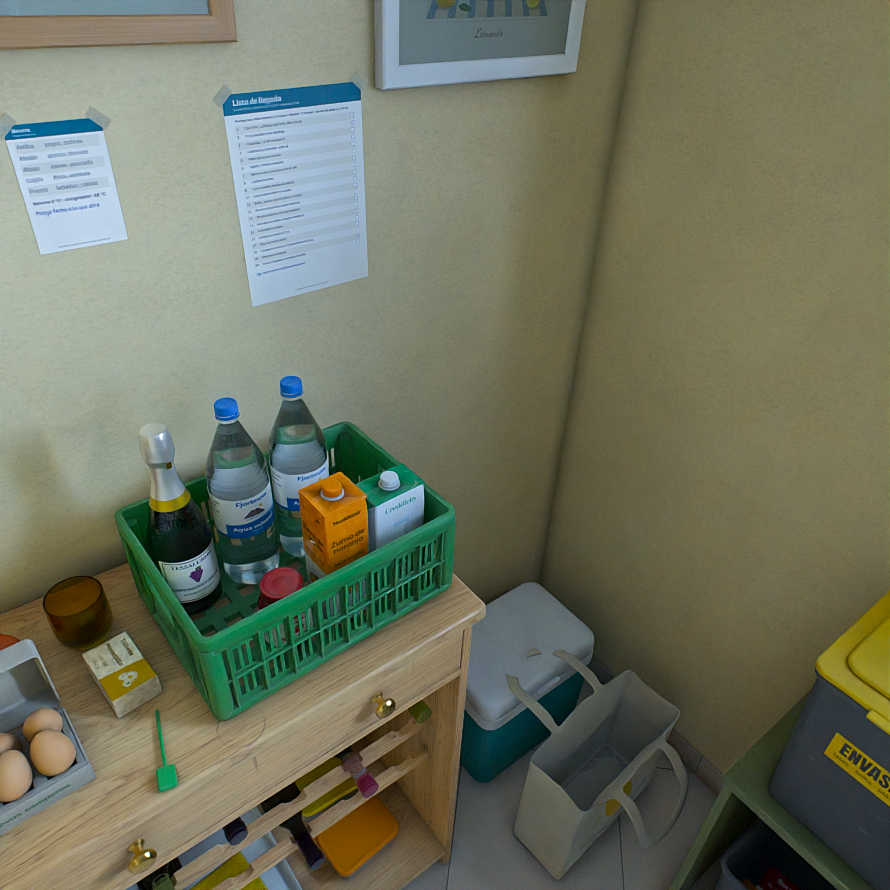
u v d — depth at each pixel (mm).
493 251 1341
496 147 1224
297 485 1069
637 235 1428
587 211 1450
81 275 910
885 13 975
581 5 1157
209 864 1163
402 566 1022
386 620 1051
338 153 1046
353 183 1086
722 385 1386
